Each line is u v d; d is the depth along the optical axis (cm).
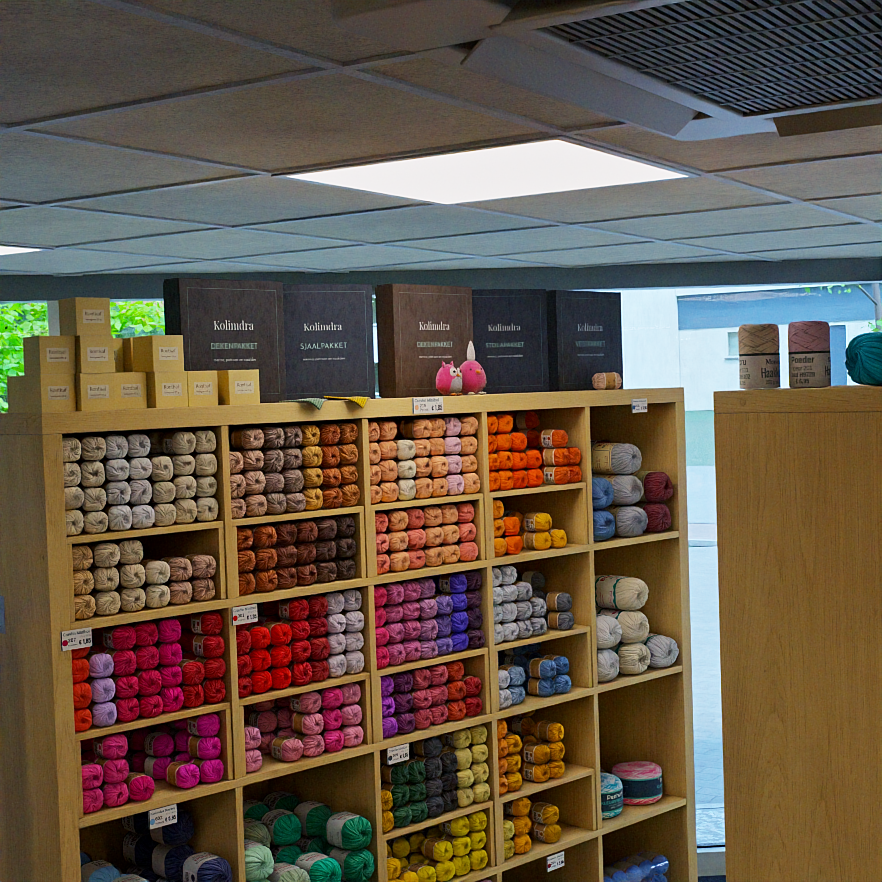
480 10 139.9
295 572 285.3
